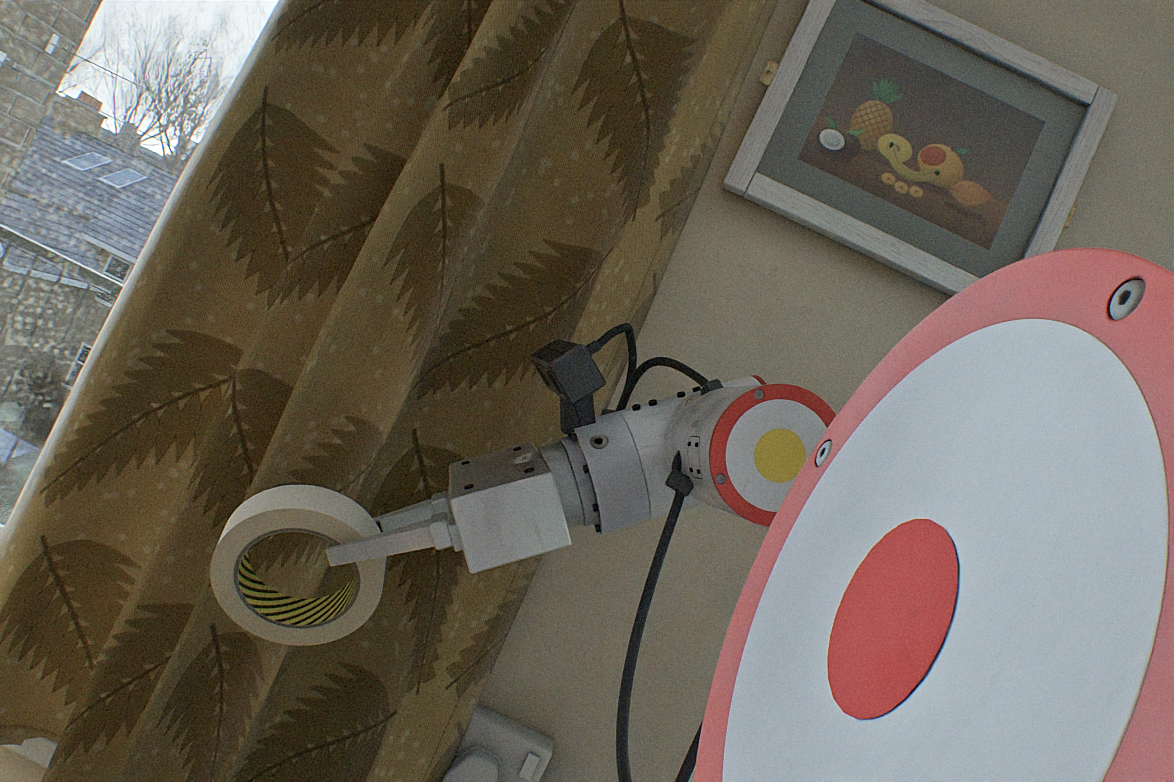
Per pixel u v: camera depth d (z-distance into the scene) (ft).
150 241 2.391
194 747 2.387
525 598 2.654
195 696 2.368
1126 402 0.316
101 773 2.370
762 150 2.613
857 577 0.447
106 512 2.500
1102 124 2.595
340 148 2.584
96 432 2.356
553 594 2.653
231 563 1.857
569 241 2.548
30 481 2.414
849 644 0.424
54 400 3.251
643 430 1.933
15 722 2.504
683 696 2.634
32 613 2.423
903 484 0.448
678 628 2.641
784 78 2.620
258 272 2.570
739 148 2.619
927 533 0.404
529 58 2.427
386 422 2.304
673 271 2.679
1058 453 0.341
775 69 2.686
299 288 2.344
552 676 2.644
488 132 2.411
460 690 2.405
